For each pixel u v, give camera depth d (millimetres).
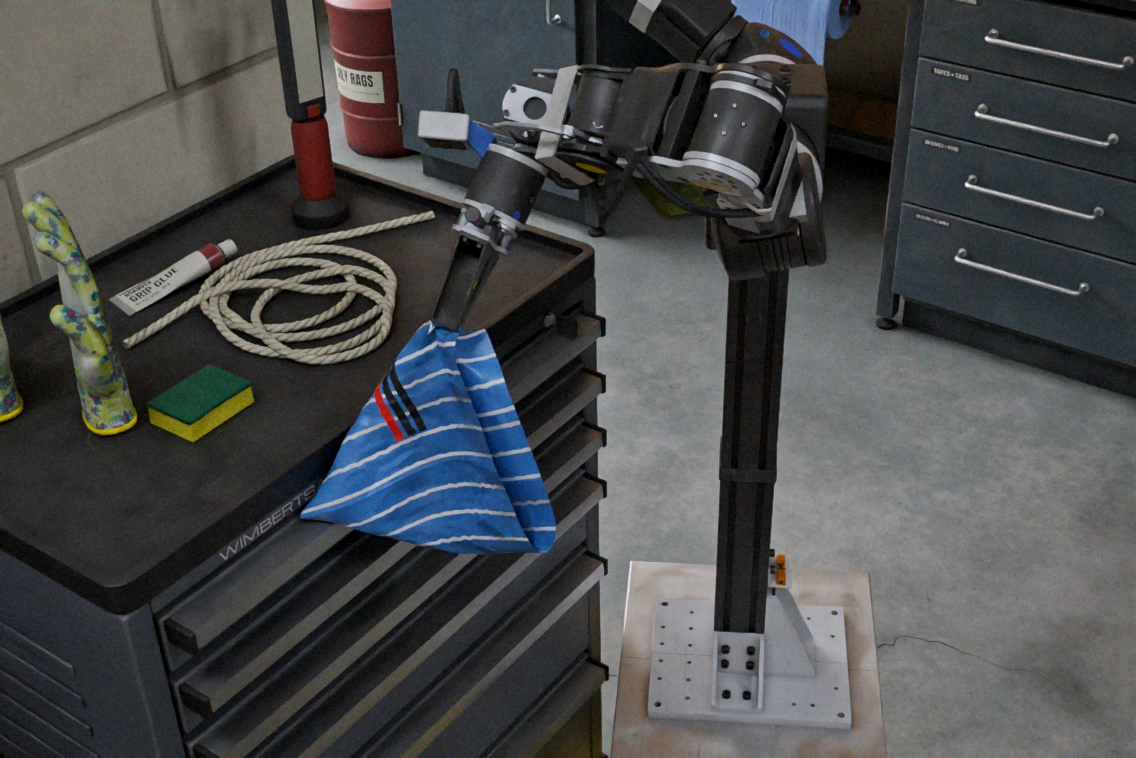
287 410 1409
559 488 1739
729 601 1763
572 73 1229
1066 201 2939
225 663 1305
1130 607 2597
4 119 1529
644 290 3538
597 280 3582
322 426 1386
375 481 1328
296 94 1632
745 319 1546
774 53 1522
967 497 2861
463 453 1307
